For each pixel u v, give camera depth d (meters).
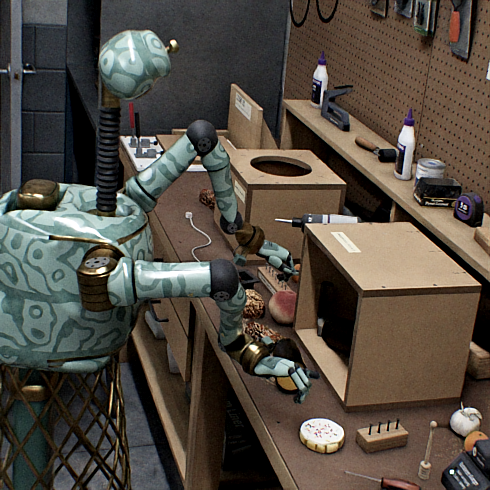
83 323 1.766
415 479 1.705
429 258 1.978
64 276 1.733
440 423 1.891
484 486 1.614
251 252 2.112
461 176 2.369
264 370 1.788
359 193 2.976
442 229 2.122
